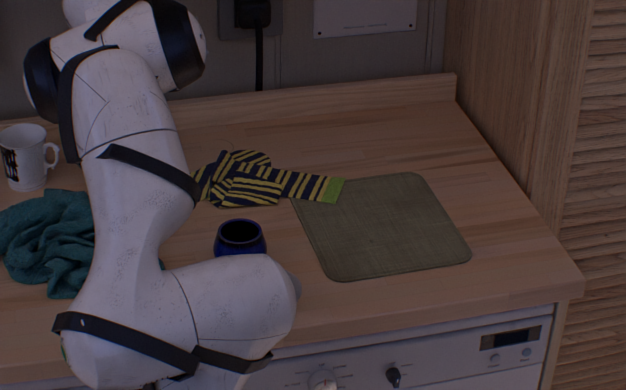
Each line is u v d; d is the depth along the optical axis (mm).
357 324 1562
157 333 1092
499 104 1934
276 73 2120
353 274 1635
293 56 2109
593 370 2150
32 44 1962
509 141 1910
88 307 1093
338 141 1965
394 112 2057
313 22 2075
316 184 1834
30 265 1599
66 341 1095
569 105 1770
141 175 1127
